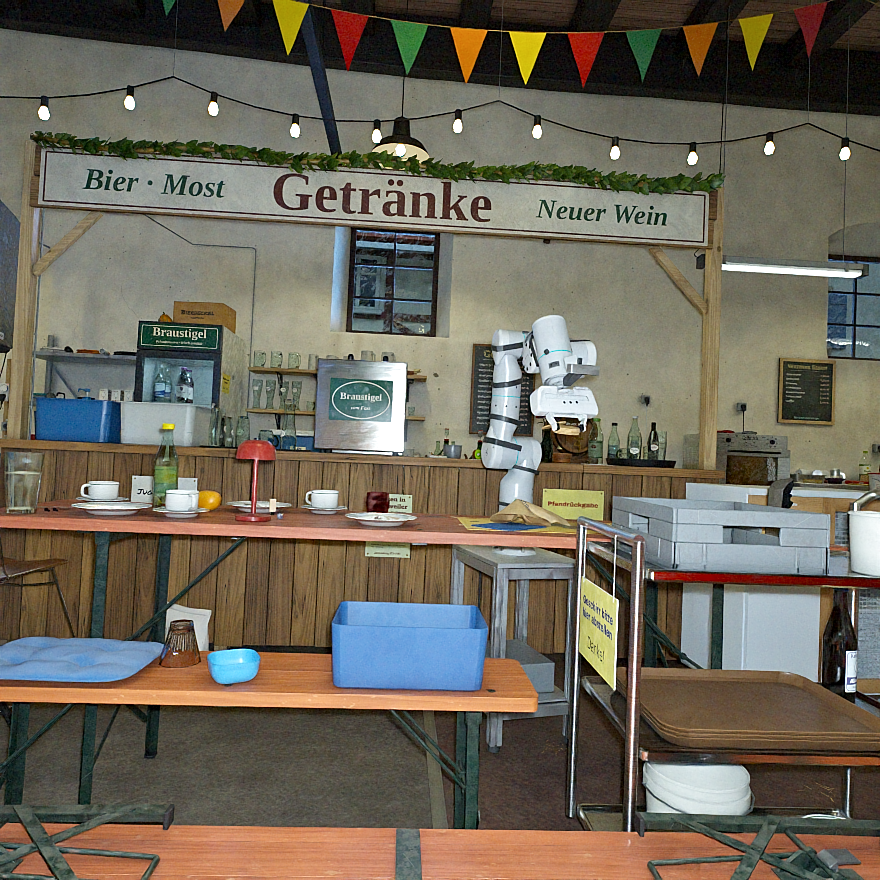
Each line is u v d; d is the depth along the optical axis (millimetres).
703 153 5546
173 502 1623
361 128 5386
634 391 5439
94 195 2986
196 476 2980
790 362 5495
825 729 1236
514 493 2295
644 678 1485
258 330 5288
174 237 5274
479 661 1293
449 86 5430
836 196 5587
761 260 4665
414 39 3000
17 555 2929
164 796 1732
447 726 2263
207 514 1738
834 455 5517
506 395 2279
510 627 3039
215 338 4601
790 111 5596
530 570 2119
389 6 5215
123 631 2945
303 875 913
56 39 5279
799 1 4959
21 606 2925
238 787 1794
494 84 5446
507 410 2281
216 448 2974
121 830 1003
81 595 2938
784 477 4857
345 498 3014
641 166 5505
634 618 1139
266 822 1632
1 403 4673
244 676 1277
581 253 5450
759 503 2464
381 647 1280
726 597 2570
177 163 3010
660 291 5477
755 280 5522
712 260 3158
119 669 1270
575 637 1503
